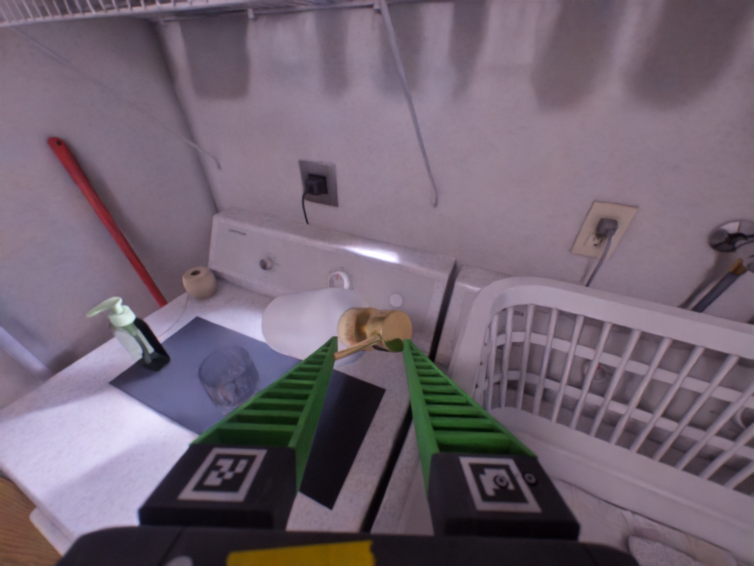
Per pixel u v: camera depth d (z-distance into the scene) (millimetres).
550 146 529
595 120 484
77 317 762
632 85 444
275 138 777
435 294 602
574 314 501
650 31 408
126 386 564
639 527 369
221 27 672
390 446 480
